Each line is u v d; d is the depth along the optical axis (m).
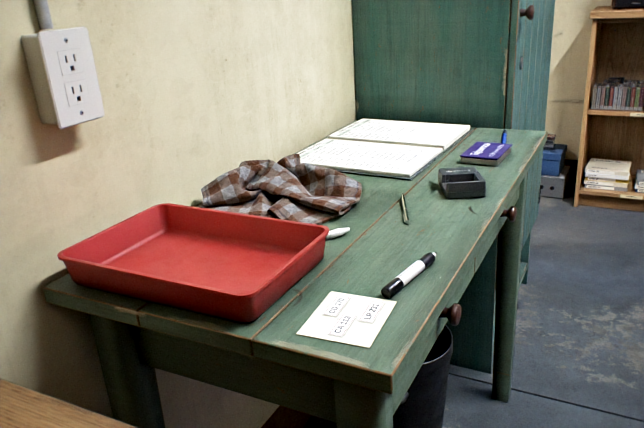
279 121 1.302
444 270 0.783
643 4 2.536
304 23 1.348
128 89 0.910
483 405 1.628
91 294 0.774
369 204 1.022
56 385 0.858
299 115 1.376
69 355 0.872
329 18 1.450
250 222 0.877
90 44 0.792
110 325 0.821
